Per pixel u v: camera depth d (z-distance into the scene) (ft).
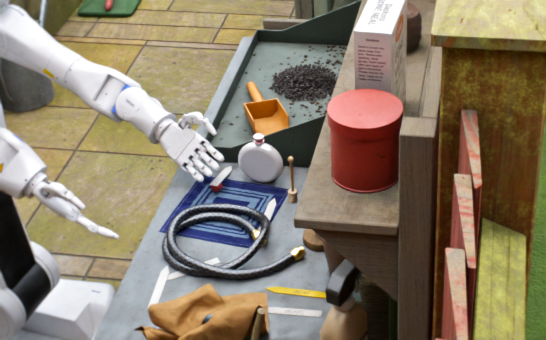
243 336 5.789
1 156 6.342
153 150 12.902
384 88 4.982
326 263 6.530
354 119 4.666
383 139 4.678
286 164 7.438
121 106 7.302
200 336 5.732
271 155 7.101
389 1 5.093
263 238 6.567
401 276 4.762
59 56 7.487
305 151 7.342
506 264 3.323
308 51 8.838
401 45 5.142
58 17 15.719
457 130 3.302
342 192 4.835
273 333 6.026
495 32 3.074
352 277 5.236
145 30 15.661
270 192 7.177
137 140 13.108
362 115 4.691
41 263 8.043
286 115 7.581
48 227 11.676
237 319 5.734
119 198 12.091
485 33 3.076
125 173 12.514
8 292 7.729
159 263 6.596
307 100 8.161
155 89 14.161
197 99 13.901
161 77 14.432
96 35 15.589
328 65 8.621
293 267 6.510
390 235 4.644
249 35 15.380
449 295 2.596
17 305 7.745
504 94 3.199
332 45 8.887
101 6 16.232
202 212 6.950
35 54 7.495
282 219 6.926
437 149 4.630
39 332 8.816
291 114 8.000
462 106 3.250
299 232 6.802
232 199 7.130
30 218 11.855
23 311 7.804
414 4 6.453
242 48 8.967
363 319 5.417
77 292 8.867
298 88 8.241
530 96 3.187
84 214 11.859
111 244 11.374
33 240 11.490
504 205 3.432
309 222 4.681
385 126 4.633
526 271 3.570
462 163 3.232
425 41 6.042
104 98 7.406
